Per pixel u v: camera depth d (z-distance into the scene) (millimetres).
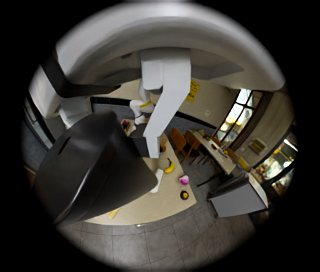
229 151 1145
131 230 306
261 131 500
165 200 276
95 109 745
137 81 698
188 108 1118
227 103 1172
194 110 1168
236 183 531
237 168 938
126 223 136
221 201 524
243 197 281
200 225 397
